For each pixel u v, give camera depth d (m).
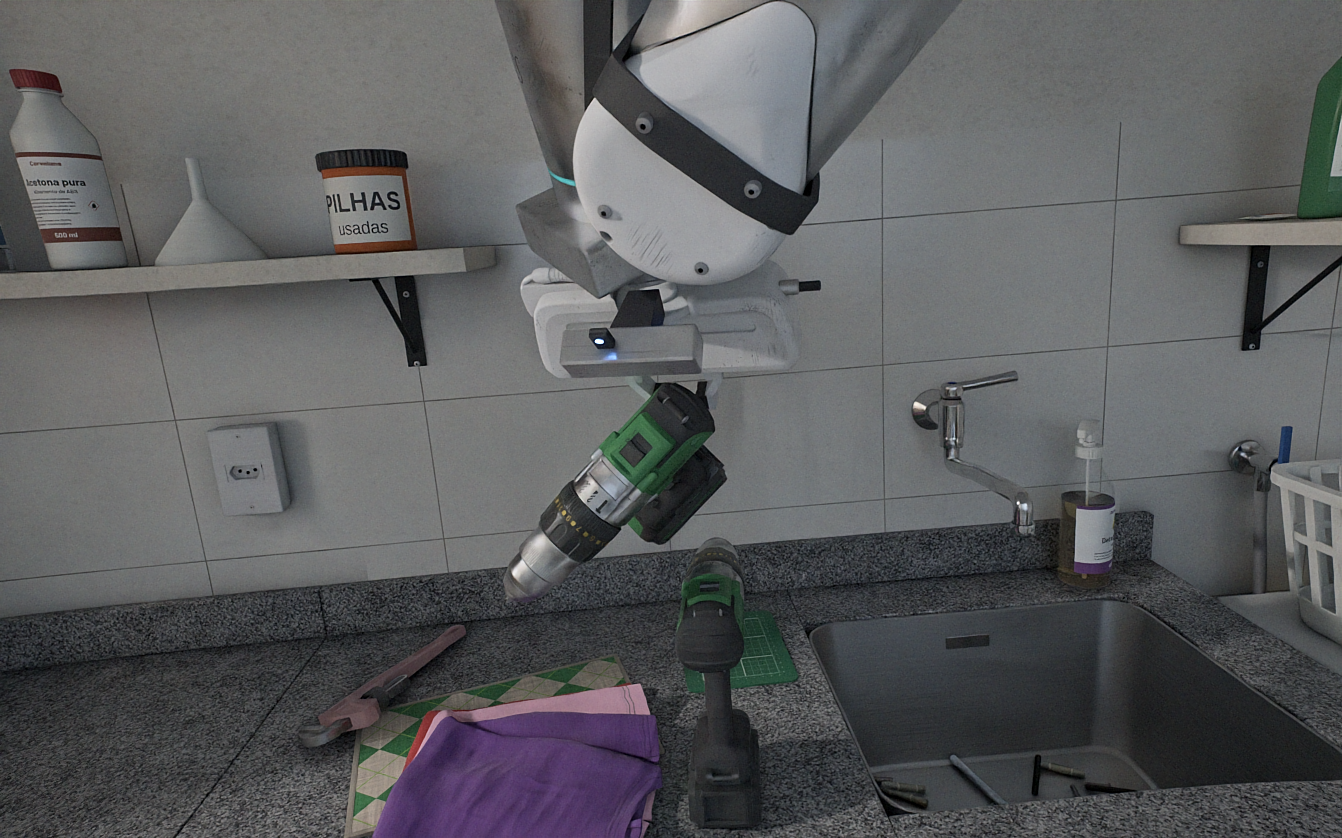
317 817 0.791
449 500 1.148
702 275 0.365
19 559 1.124
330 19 1.002
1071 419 1.187
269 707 0.988
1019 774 1.110
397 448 1.126
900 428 1.172
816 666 0.987
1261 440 1.216
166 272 0.855
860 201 1.095
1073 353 1.165
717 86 0.304
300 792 0.829
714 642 0.642
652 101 0.312
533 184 1.060
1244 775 0.920
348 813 0.787
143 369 1.079
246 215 1.045
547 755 0.794
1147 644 1.077
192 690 1.041
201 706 1.002
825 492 1.186
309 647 1.130
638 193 0.343
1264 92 1.102
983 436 1.184
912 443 1.179
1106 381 1.178
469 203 1.060
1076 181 1.111
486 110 1.037
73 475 1.103
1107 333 1.162
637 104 0.316
